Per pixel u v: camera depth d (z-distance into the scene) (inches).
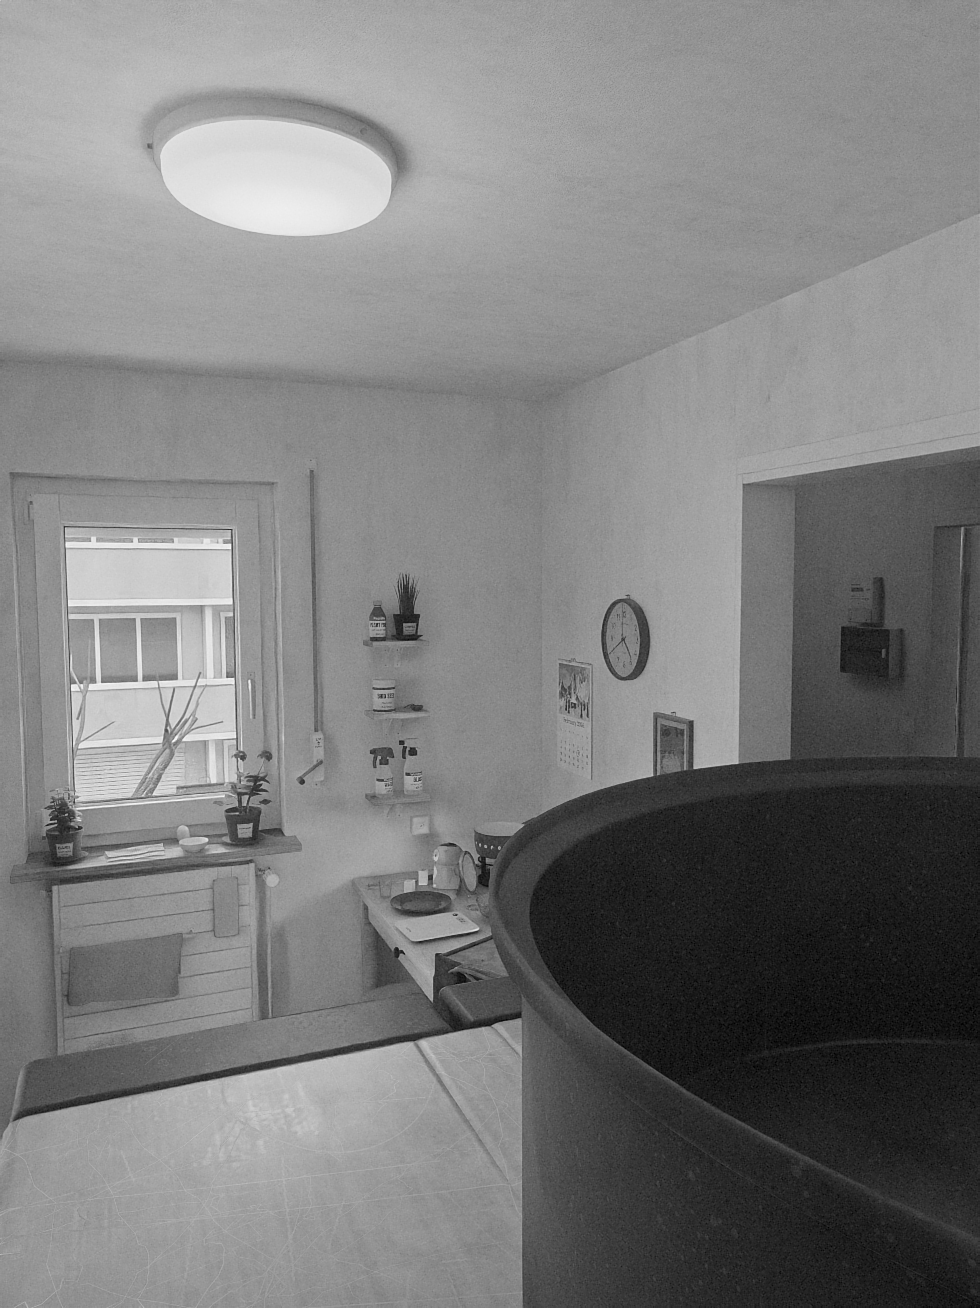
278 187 56.81
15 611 116.38
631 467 117.00
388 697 130.07
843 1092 8.73
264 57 48.75
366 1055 9.60
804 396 87.78
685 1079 8.93
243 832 125.46
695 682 105.60
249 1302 6.34
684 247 76.41
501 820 142.40
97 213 69.09
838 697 198.52
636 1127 3.89
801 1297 3.21
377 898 125.09
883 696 186.97
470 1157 7.90
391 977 137.54
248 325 98.82
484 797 141.11
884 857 9.56
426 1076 9.19
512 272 82.27
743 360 95.95
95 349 108.85
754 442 94.71
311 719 130.67
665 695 111.42
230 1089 8.98
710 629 102.63
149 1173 7.72
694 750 106.21
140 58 48.87
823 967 9.56
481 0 44.08
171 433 121.51
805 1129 8.15
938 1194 7.30
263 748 132.41
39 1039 120.53
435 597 136.17
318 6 44.50
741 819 9.12
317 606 129.94
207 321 97.30
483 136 57.32
